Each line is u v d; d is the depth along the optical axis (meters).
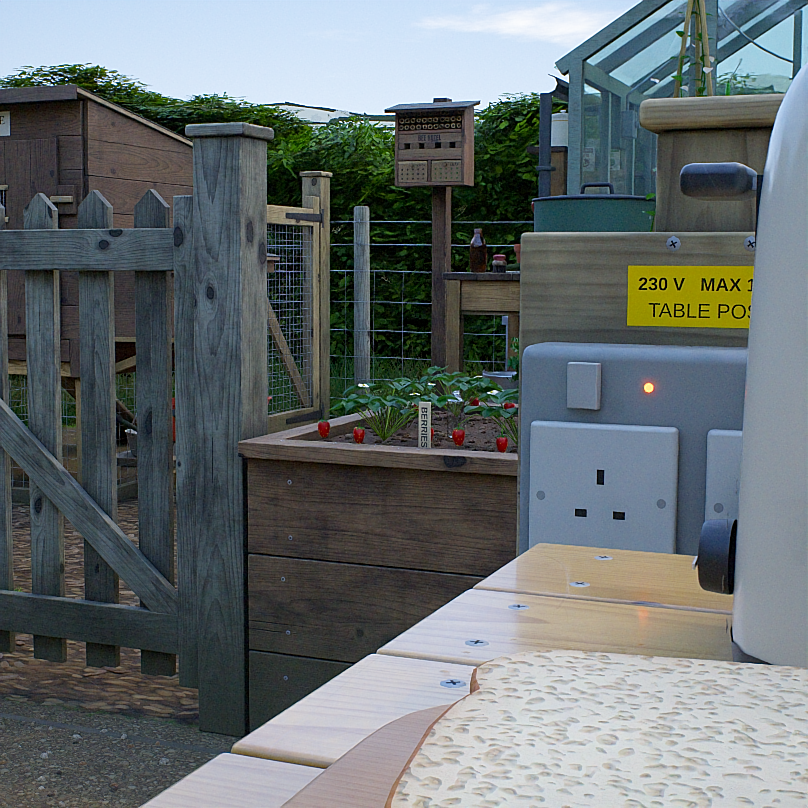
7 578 2.725
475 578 2.212
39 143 4.625
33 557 2.695
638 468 0.730
